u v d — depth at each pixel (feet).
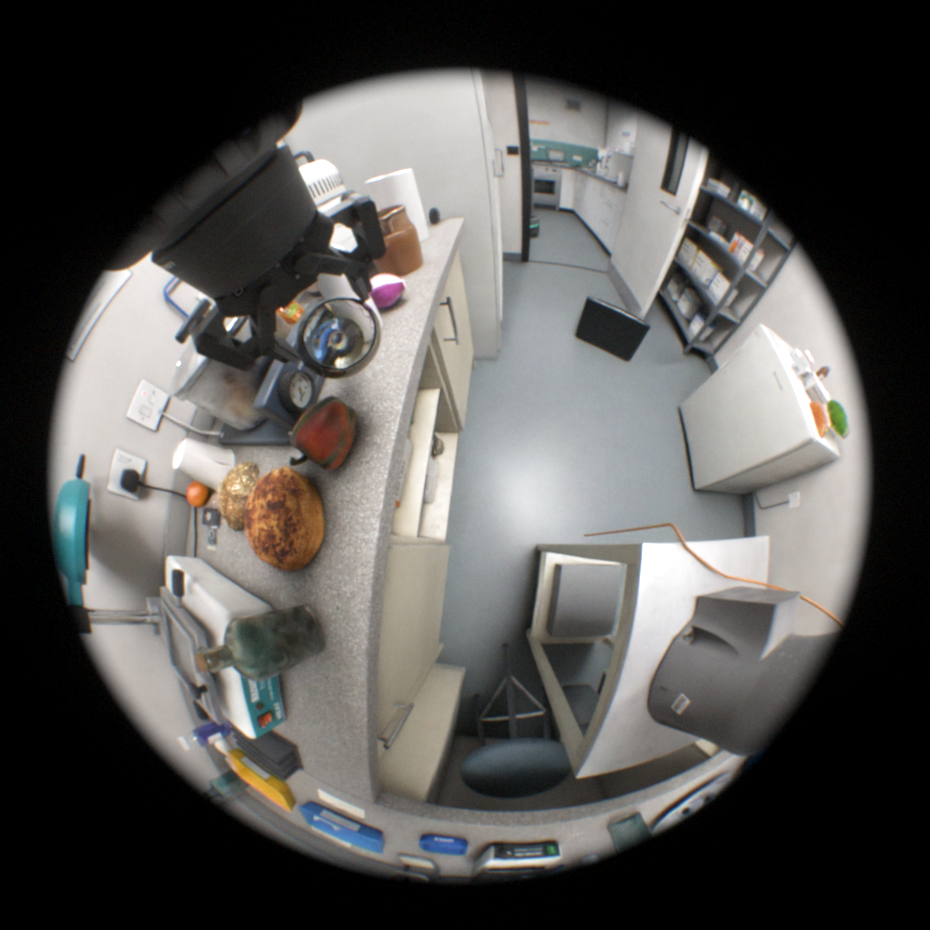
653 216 1.999
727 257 1.689
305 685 0.730
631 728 0.576
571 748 0.738
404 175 0.867
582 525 3.523
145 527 0.700
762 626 0.301
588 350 4.366
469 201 1.580
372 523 0.903
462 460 4.060
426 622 2.192
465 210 1.708
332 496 0.956
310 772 0.520
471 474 3.977
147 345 0.529
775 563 1.742
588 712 1.948
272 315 0.336
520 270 5.426
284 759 0.473
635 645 0.738
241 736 0.458
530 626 3.216
